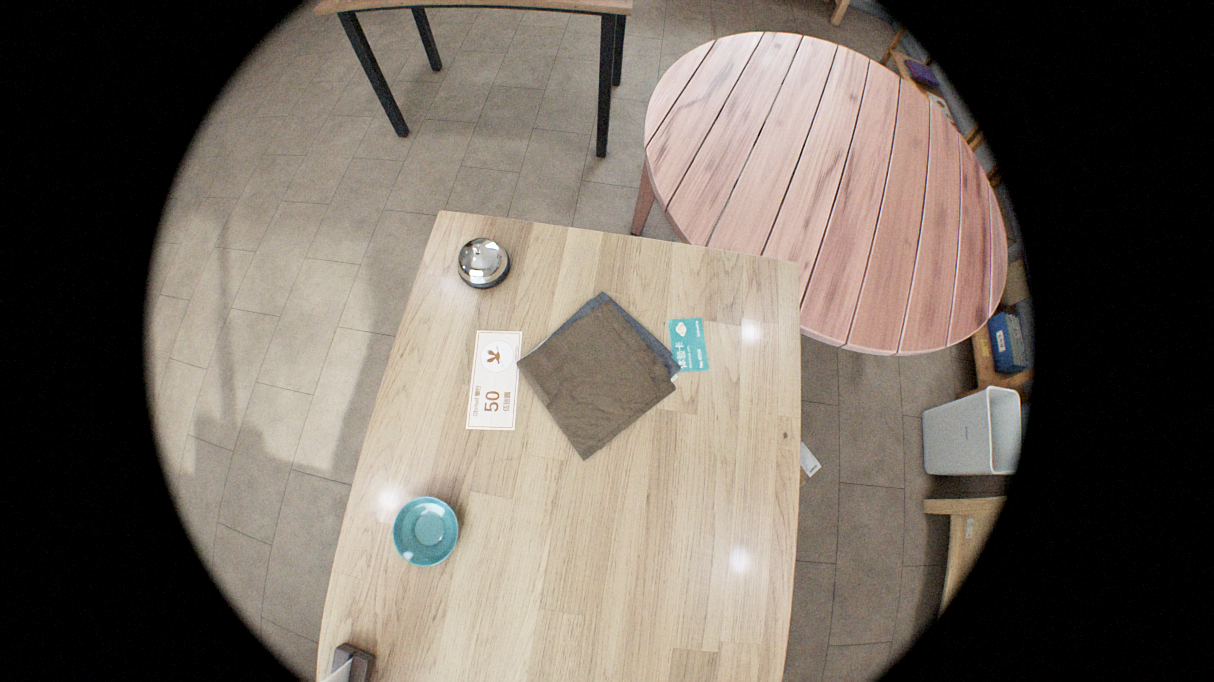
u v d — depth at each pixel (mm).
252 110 2015
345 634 454
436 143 1887
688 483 527
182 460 1365
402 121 1826
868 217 886
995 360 1393
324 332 1559
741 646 460
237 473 1365
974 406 1194
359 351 1535
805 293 822
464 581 483
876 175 931
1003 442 1170
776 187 906
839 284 825
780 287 625
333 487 1364
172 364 1499
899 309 808
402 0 1163
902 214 894
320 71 2104
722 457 539
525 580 486
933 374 1532
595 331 582
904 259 851
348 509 508
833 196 903
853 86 1047
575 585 485
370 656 441
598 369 563
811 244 856
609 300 607
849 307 807
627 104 1985
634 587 484
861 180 924
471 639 460
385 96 1651
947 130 1014
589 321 587
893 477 1396
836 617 1237
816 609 1249
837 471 1406
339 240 1702
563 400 549
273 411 1449
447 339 589
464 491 520
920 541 1314
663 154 931
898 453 1426
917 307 811
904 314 814
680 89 1010
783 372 579
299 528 1312
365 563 486
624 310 604
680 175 911
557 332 586
